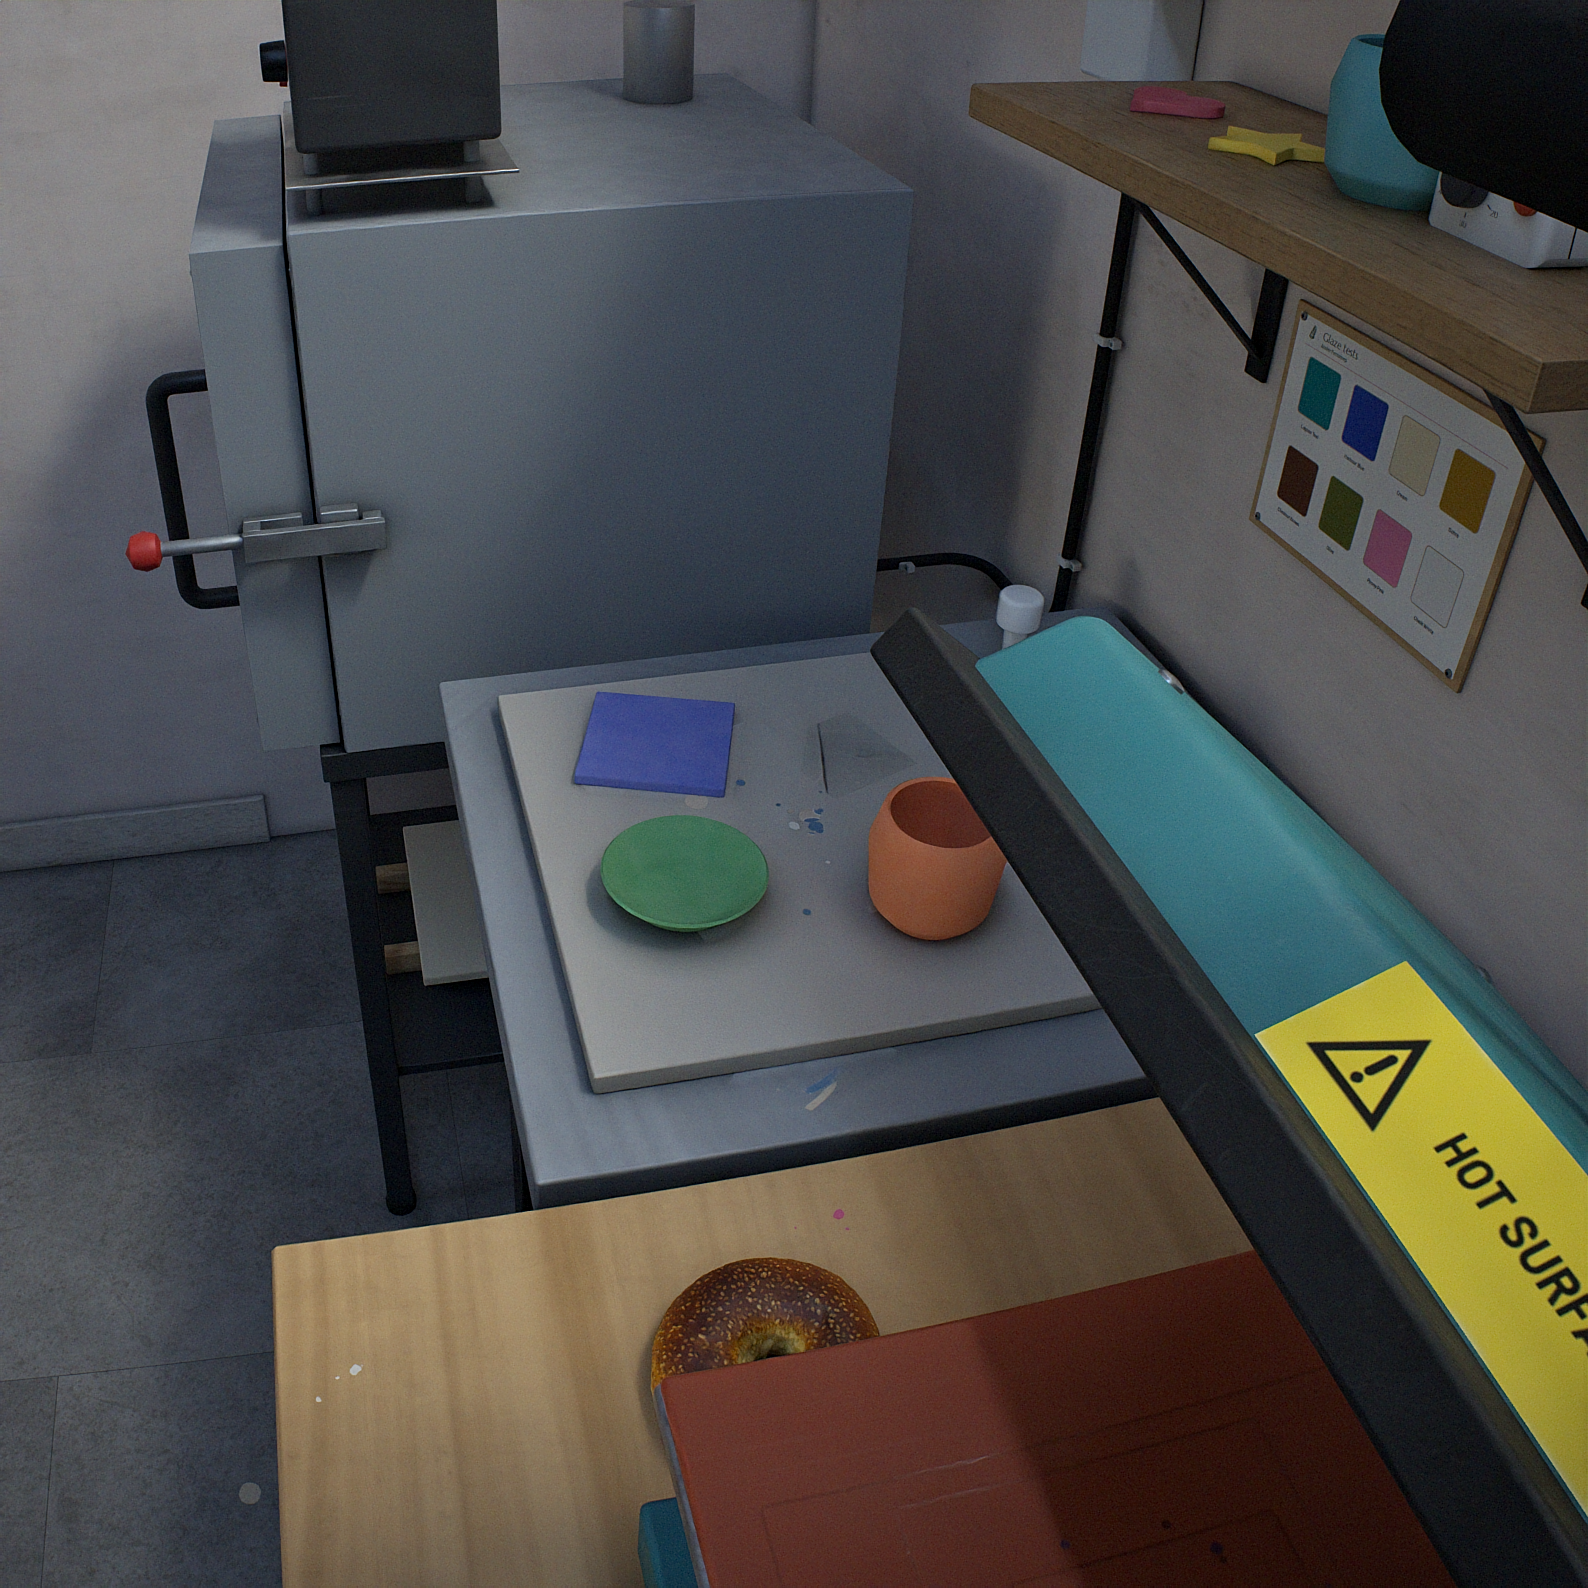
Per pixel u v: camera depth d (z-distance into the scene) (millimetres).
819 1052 744
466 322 1049
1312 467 870
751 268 1060
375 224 1002
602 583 1185
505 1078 1759
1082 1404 475
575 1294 635
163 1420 1377
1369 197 630
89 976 1930
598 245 1033
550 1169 695
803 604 1227
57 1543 1264
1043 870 264
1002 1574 426
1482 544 727
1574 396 469
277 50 1000
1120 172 722
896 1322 613
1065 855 262
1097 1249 638
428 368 1063
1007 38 1203
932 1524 443
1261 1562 419
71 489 1830
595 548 1167
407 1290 639
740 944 804
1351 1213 188
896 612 1639
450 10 945
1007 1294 621
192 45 1569
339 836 1290
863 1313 591
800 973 783
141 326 1733
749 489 1160
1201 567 1017
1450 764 775
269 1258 1544
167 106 1600
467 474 1114
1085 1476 452
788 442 1142
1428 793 796
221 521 1888
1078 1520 439
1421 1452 163
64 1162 1660
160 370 1766
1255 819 262
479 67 968
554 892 848
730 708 989
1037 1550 432
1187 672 1050
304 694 1210
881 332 1103
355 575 1146
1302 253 585
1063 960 780
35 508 1836
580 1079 744
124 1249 1555
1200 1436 460
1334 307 834
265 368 1055
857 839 878
